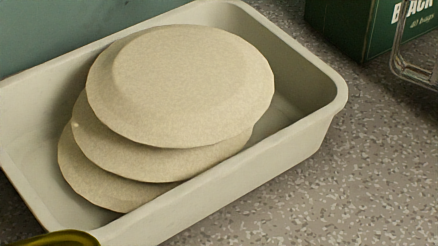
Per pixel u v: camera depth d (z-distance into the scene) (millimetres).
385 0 507
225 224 431
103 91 416
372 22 514
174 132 396
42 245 311
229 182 415
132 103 403
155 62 426
